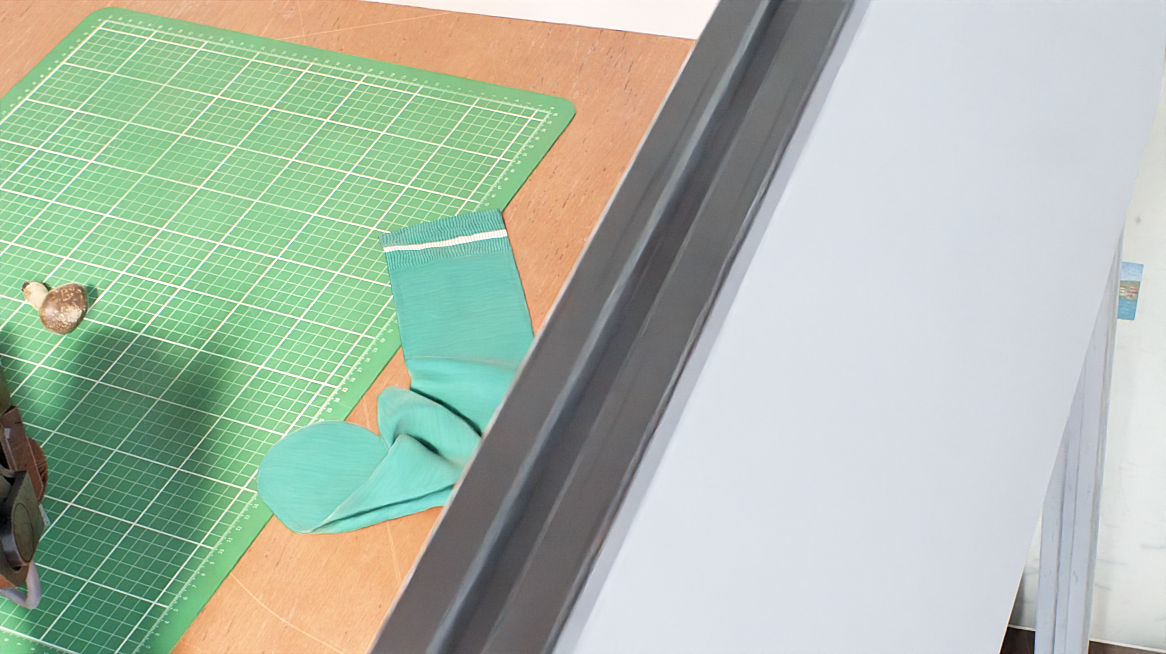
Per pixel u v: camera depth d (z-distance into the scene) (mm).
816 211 576
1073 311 1212
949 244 784
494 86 1578
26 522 1101
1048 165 1003
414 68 1605
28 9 1724
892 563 788
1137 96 1341
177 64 1642
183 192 1527
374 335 1397
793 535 620
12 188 1552
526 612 453
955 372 849
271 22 1674
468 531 472
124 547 1286
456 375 1342
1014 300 974
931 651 921
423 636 452
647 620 490
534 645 447
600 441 487
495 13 1645
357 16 1667
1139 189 1761
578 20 1622
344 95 1590
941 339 804
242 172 1536
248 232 1487
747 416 544
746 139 560
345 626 1226
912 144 685
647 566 482
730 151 558
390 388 1322
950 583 939
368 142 1546
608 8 1603
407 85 1590
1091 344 1618
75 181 1550
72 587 1267
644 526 474
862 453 697
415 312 1405
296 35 1657
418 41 1634
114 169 1555
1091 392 1656
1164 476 2005
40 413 1378
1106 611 2178
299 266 1455
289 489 1302
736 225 536
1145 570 2113
